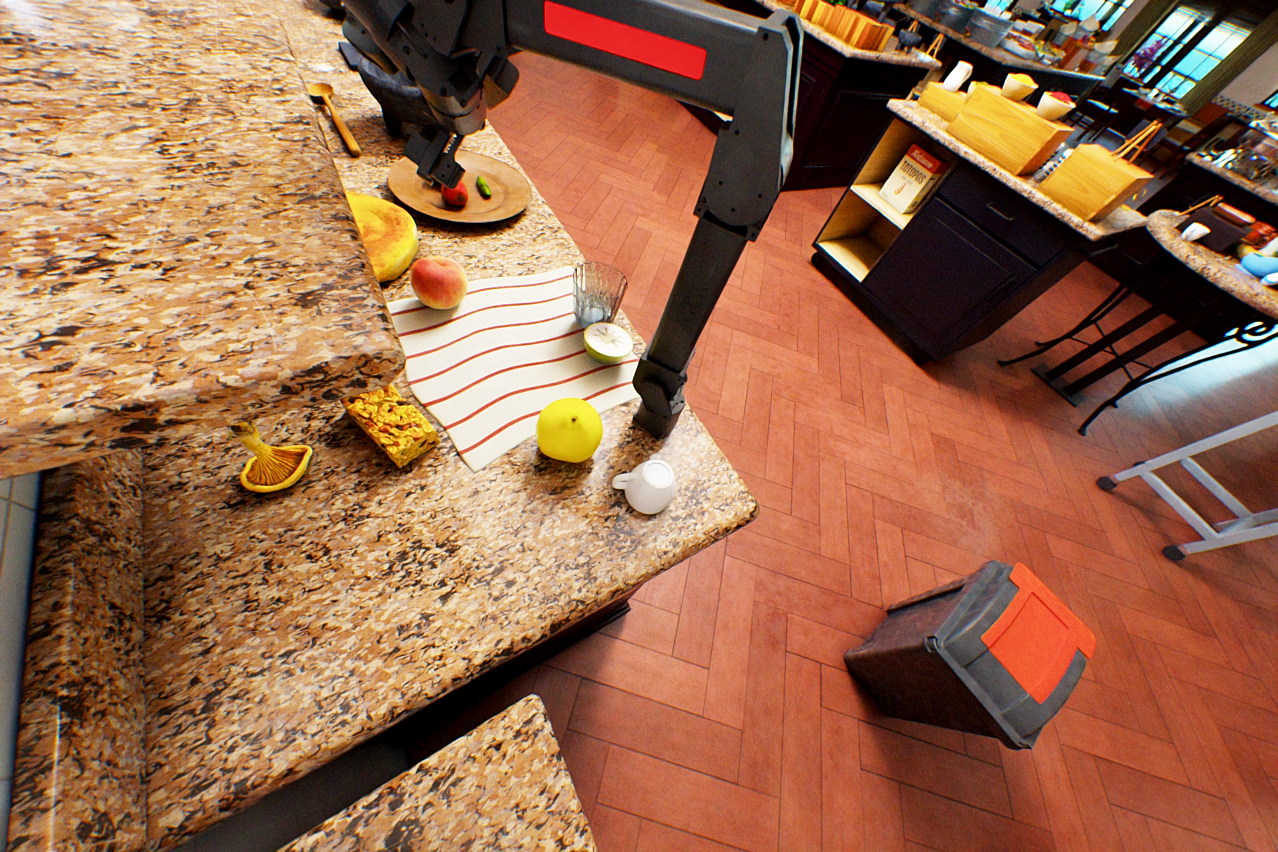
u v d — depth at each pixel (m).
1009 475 2.076
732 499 0.590
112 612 0.348
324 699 0.376
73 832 0.265
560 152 2.887
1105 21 7.947
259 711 0.362
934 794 1.228
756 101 0.274
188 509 0.435
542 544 0.496
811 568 1.547
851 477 1.838
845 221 2.646
